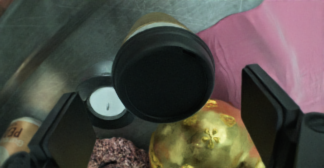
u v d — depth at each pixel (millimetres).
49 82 229
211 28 210
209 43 222
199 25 212
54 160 69
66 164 76
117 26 204
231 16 206
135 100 128
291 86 252
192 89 127
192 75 121
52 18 172
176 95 129
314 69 257
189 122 188
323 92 284
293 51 233
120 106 222
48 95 239
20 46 181
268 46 216
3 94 213
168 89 126
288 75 240
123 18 200
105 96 213
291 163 62
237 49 230
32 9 164
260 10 191
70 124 86
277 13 208
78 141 90
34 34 177
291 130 62
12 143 202
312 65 253
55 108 84
